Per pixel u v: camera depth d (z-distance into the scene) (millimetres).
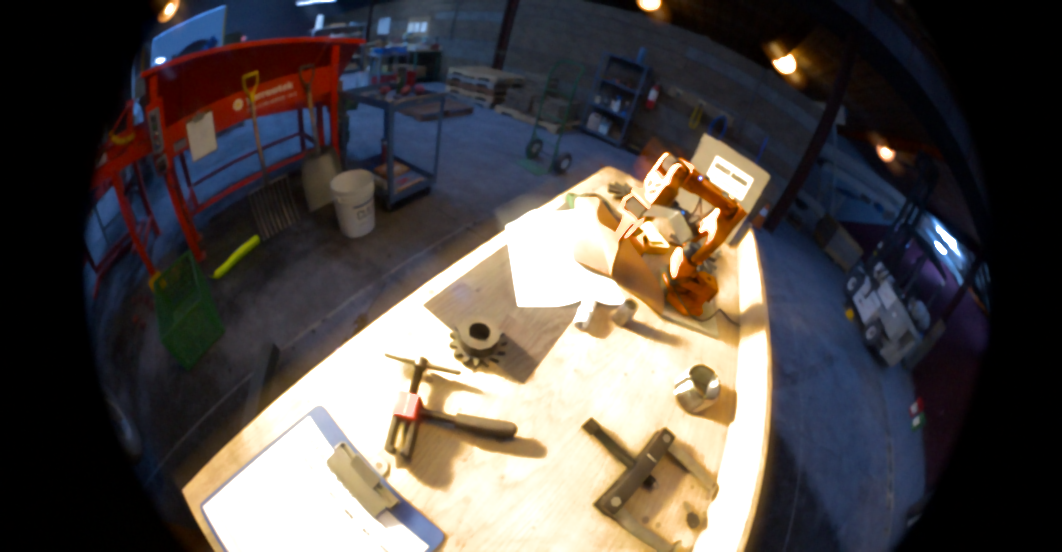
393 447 256
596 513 266
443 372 371
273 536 113
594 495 285
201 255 1095
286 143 2507
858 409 1462
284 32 5744
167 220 1079
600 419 371
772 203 3725
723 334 554
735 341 546
